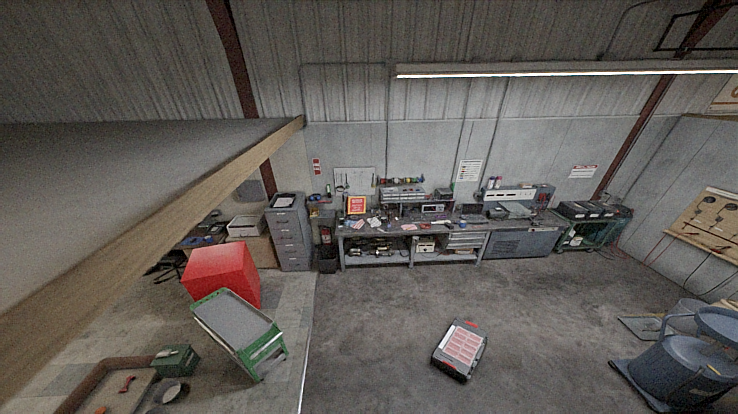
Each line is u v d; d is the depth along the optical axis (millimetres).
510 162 3531
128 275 616
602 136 3374
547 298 3219
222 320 2260
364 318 2986
